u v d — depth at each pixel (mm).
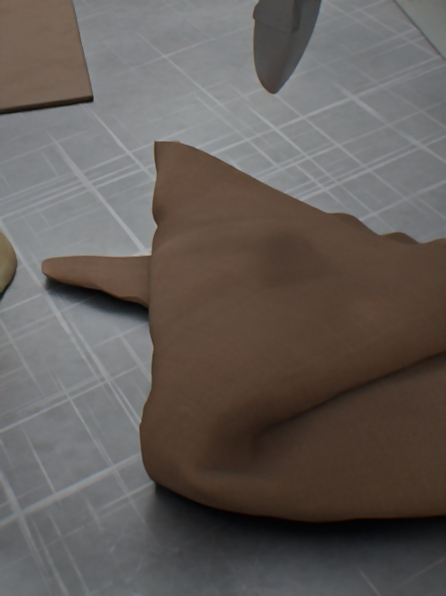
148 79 676
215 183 536
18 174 600
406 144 580
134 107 648
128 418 436
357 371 413
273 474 385
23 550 388
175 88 662
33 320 494
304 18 468
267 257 466
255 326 426
